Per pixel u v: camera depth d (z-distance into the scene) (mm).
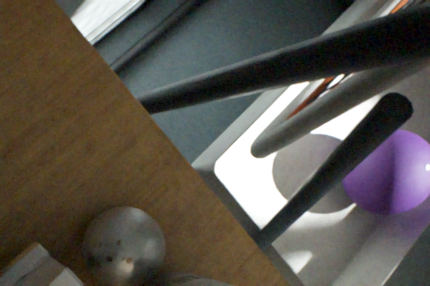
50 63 226
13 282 168
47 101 226
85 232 216
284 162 838
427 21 244
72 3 623
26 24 222
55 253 229
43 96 225
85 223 234
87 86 233
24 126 222
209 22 1077
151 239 205
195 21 1064
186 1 1013
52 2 226
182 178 254
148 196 247
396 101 315
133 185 244
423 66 331
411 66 335
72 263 232
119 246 199
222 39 1091
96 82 235
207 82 442
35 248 173
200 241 259
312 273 867
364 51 282
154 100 549
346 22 786
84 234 234
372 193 781
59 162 229
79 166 233
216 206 263
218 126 1092
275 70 354
